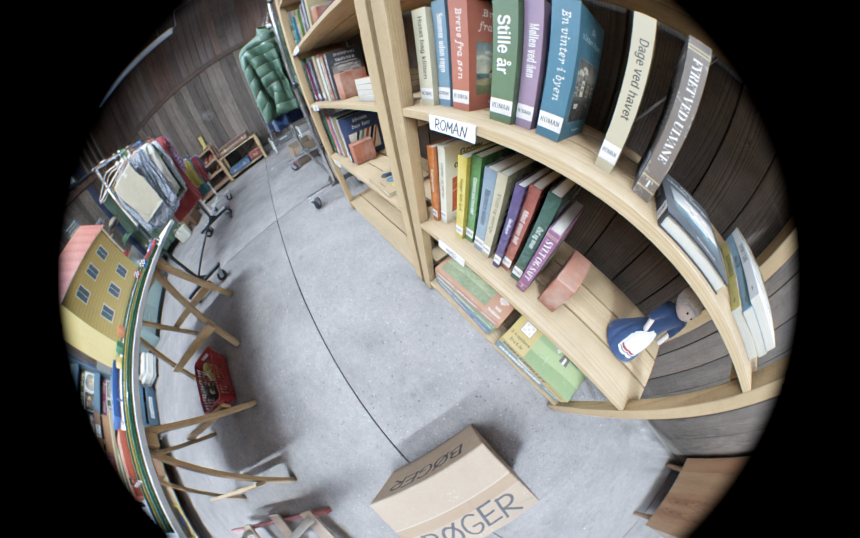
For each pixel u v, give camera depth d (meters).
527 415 0.652
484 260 0.513
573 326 0.398
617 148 0.131
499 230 0.439
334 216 1.363
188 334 0.923
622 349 0.315
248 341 0.899
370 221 1.172
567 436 0.564
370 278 1.057
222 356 0.811
